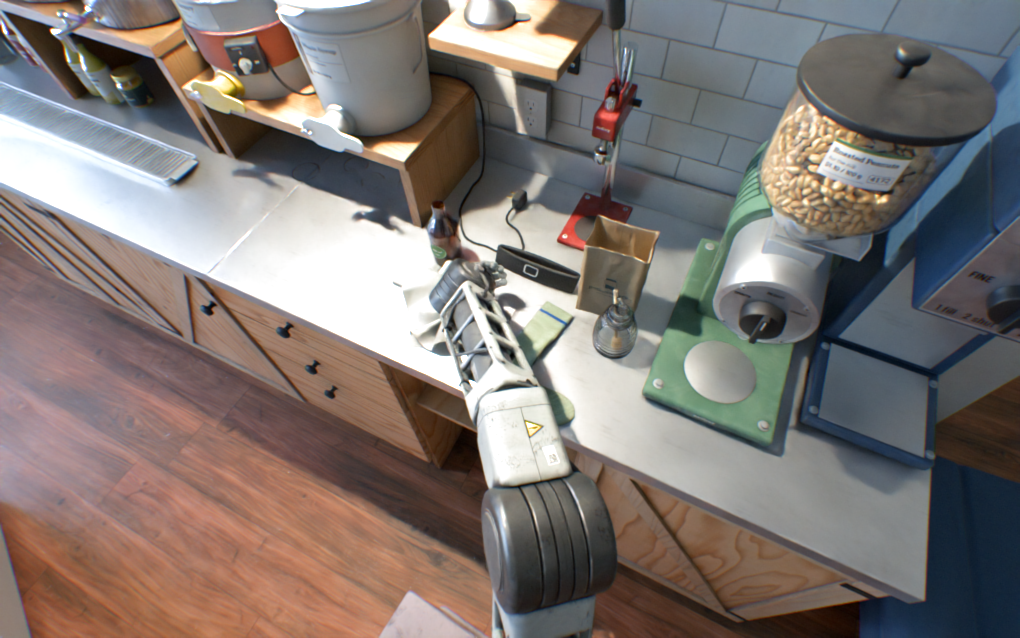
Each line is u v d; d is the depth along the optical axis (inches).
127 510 67.28
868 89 19.55
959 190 25.07
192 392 76.58
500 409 21.43
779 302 27.05
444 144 44.13
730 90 36.14
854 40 21.64
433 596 61.09
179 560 63.81
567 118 44.08
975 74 20.17
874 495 32.52
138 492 68.55
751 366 36.22
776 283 26.26
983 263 21.92
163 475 69.75
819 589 37.03
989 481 45.84
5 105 56.39
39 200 49.50
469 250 44.46
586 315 40.50
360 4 32.23
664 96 38.65
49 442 72.67
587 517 18.40
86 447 72.16
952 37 28.52
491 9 33.86
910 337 33.87
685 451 34.32
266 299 41.96
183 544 64.84
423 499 67.33
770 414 34.32
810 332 27.76
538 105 42.63
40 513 67.28
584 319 40.29
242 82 42.43
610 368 37.86
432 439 62.07
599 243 38.39
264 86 42.79
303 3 32.16
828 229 22.85
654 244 35.17
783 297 26.66
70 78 56.78
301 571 62.86
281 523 66.01
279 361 59.96
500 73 43.63
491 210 47.08
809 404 34.54
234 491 68.38
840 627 58.57
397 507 66.83
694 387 35.41
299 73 43.53
